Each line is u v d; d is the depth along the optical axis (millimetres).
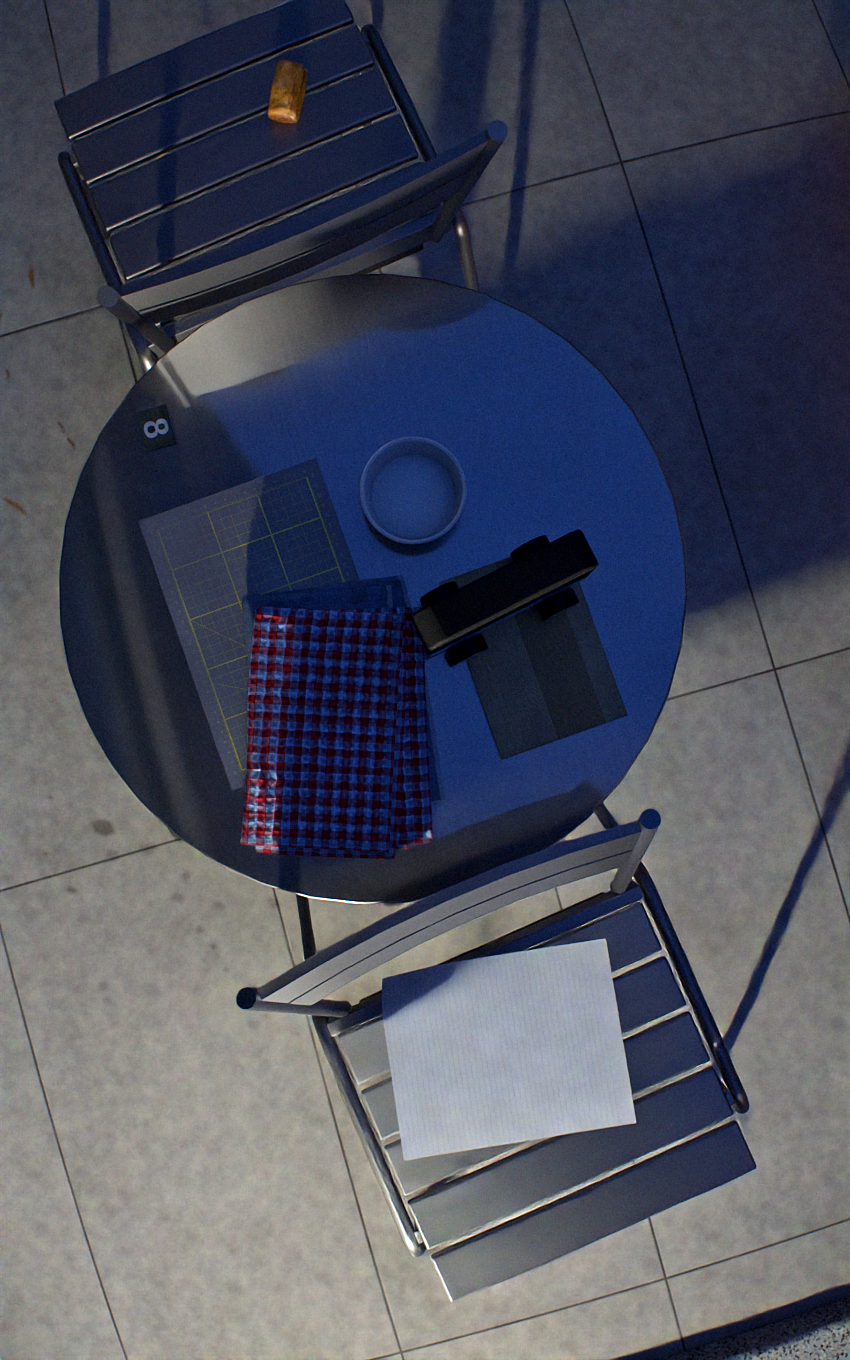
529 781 964
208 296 1014
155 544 974
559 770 964
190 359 986
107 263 1291
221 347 987
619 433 980
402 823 954
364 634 952
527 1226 1216
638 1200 1217
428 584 974
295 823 947
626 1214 1216
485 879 860
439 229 1250
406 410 983
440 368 985
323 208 1281
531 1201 1217
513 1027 1227
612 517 976
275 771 946
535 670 965
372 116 1288
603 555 975
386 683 950
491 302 988
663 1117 1221
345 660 951
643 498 977
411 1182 1219
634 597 972
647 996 1229
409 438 952
